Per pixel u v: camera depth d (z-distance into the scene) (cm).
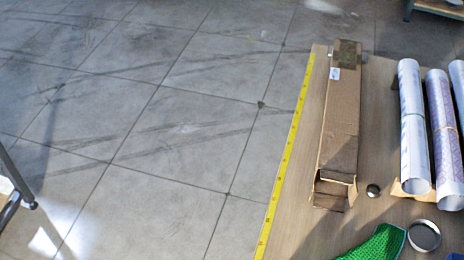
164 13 279.2
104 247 154.9
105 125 202.1
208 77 227.7
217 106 211.1
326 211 73.6
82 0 299.3
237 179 178.5
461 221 71.1
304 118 90.5
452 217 71.8
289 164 81.4
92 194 172.7
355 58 94.0
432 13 286.6
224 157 187.3
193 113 207.5
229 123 202.4
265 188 175.1
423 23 274.8
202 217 165.2
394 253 66.1
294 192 76.7
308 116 90.9
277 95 216.9
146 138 195.7
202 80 225.9
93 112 208.9
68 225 161.5
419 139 75.1
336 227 71.3
